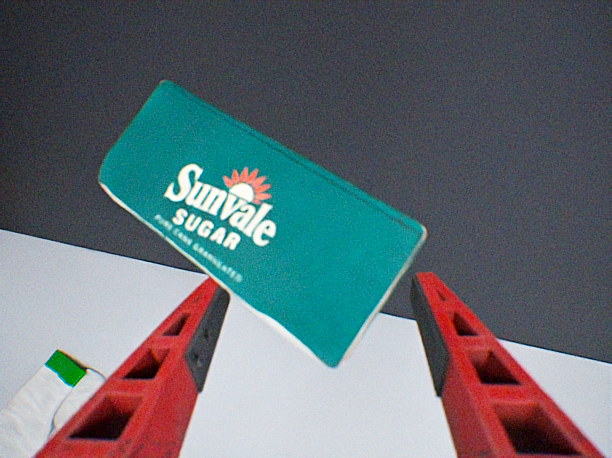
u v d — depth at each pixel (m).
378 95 0.217
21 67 0.274
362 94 0.219
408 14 0.175
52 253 0.588
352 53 0.199
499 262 0.331
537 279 0.339
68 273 0.564
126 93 0.269
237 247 0.082
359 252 0.077
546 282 0.339
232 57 0.220
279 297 0.078
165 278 0.552
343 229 0.078
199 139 0.092
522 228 0.284
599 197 0.240
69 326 0.512
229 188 0.087
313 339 0.074
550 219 0.268
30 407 0.443
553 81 0.185
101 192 0.413
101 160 0.356
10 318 0.523
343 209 0.080
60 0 0.217
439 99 0.209
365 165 0.269
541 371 0.453
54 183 0.423
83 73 0.263
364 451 0.410
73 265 0.572
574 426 0.053
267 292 0.079
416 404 0.437
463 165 0.246
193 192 0.089
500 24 0.169
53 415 0.435
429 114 0.219
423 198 0.284
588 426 0.416
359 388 0.450
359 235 0.077
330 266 0.077
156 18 0.211
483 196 0.266
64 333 0.506
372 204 0.079
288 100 0.237
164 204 0.090
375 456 0.407
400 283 0.416
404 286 0.420
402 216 0.077
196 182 0.089
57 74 0.270
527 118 0.205
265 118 0.255
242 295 0.081
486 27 0.172
